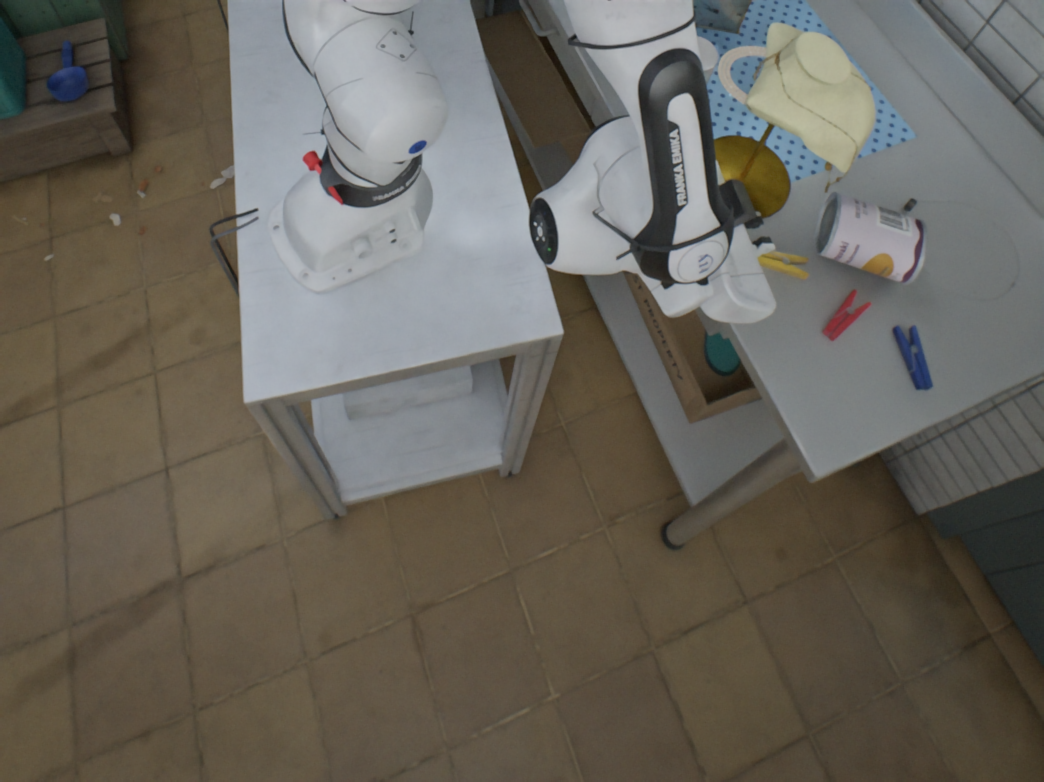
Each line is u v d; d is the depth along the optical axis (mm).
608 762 1406
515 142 2186
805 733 1433
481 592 1556
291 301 1037
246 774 1390
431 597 1550
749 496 1192
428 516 1635
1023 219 1135
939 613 1544
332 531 1616
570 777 1393
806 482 1682
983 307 1056
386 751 1411
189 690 1459
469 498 1656
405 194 1027
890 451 1677
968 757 1415
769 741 1426
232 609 1535
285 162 1163
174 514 1631
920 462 1593
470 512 1640
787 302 1057
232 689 1461
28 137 1979
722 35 1334
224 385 1787
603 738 1425
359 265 1059
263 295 1041
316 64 839
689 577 1576
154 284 1928
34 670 1474
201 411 1753
